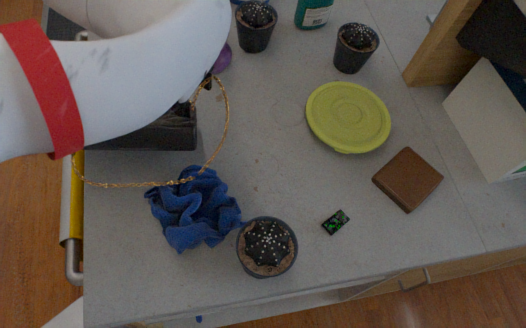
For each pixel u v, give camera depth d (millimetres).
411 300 1462
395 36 873
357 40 723
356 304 1431
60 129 180
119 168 628
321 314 1398
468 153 730
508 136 639
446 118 768
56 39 1896
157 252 568
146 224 587
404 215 648
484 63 661
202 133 681
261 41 759
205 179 609
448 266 1003
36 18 1955
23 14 1959
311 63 798
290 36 831
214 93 729
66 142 190
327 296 1327
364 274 589
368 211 643
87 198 596
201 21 219
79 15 243
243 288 557
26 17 1951
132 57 185
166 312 529
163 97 219
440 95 797
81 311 684
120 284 539
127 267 552
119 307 524
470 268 1198
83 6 235
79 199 676
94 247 561
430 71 759
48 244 1404
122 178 620
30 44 160
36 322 1272
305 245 601
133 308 526
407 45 863
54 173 1546
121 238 572
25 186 1504
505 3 566
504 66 583
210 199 591
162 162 643
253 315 1268
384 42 859
